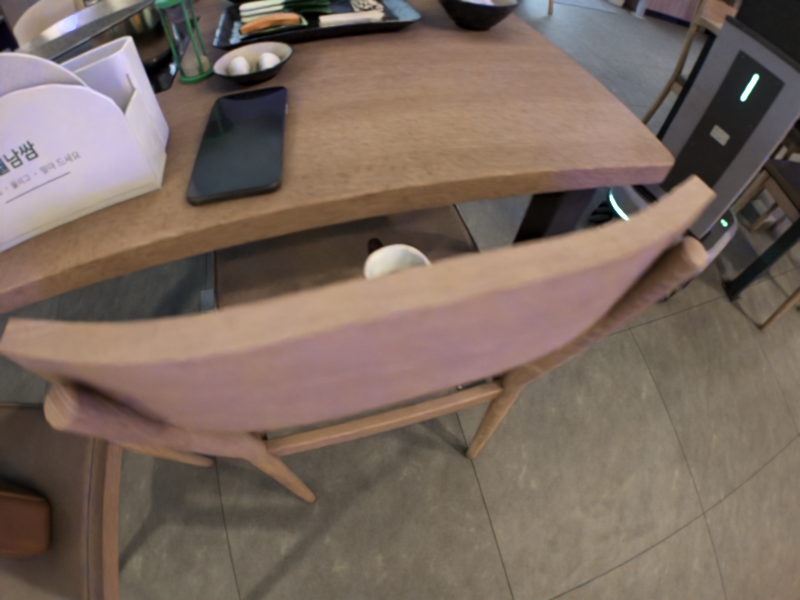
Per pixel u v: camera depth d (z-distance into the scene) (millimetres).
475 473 843
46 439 420
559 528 772
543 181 290
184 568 707
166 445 237
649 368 968
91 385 156
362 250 590
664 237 165
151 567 698
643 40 2409
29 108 163
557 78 365
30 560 329
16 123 165
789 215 829
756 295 1106
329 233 604
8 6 1103
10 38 1905
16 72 139
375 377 192
